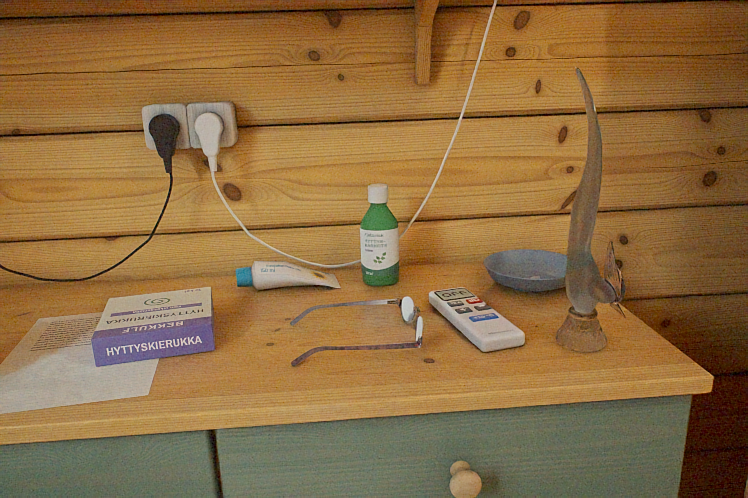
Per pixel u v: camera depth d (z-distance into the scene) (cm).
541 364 63.5
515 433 61.2
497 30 89.6
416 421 59.8
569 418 61.2
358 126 92.4
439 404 58.3
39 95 86.9
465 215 97.8
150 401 58.8
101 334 66.1
